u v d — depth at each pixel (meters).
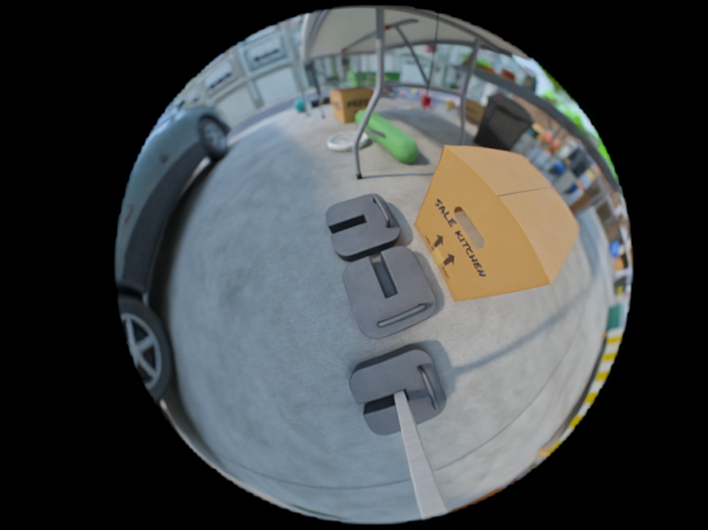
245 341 0.346
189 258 0.479
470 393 0.280
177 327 0.323
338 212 0.444
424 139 0.757
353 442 0.236
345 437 0.244
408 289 0.352
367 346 0.353
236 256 0.463
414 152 0.550
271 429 0.229
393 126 0.590
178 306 0.368
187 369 0.248
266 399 0.277
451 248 0.321
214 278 0.429
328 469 0.175
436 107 1.304
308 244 0.467
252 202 0.577
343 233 0.414
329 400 0.294
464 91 0.246
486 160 0.191
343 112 0.796
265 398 0.278
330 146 0.672
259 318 0.377
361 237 0.408
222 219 0.558
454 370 0.315
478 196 0.190
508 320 0.352
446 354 0.335
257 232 0.500
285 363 0.330
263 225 0.512
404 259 0.381
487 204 0.179
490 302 0.379
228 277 0.430
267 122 1.440
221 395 0.247
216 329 0.351
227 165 0.880
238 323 0.367
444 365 0.323
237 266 0.446
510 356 0.306
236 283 0.420
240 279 0.426
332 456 0.207
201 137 0.543
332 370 0.328
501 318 0.357
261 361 0.326
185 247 0.515
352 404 0.290
